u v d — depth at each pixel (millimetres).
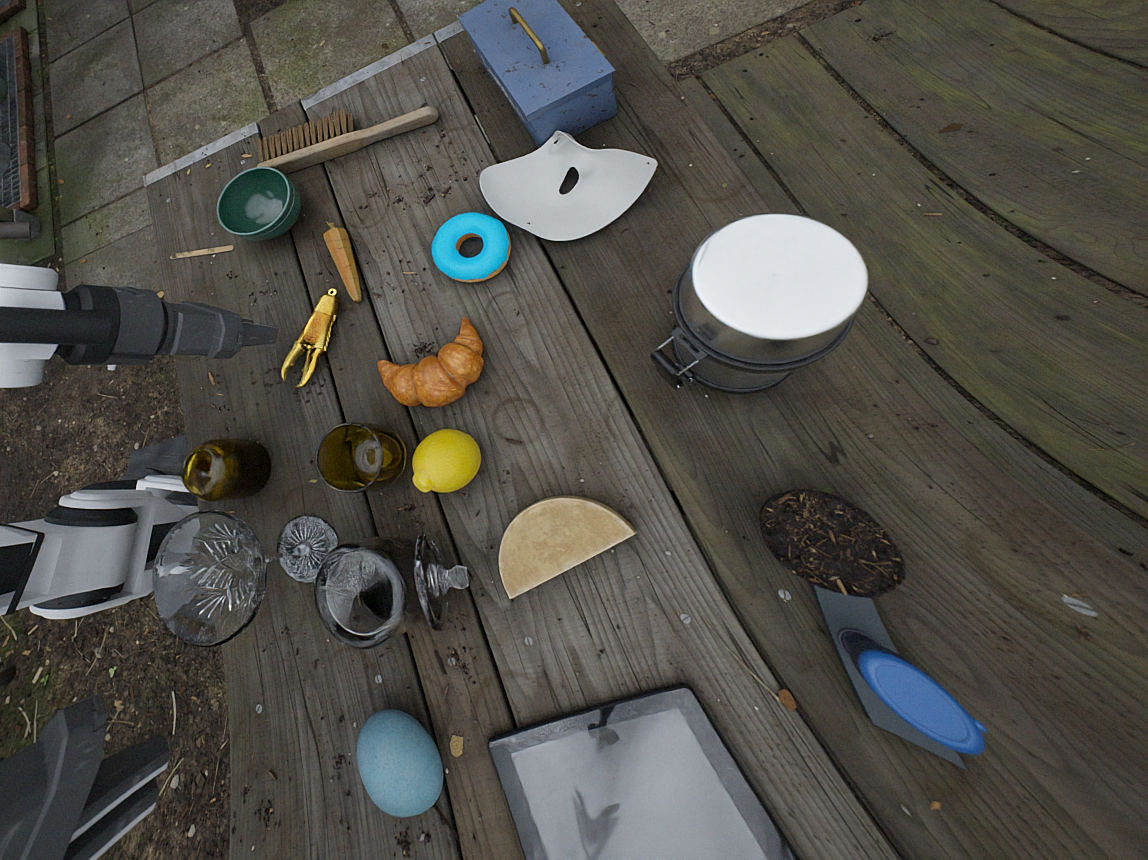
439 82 867
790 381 585
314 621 679
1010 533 513
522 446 658
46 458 1954
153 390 1883
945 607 511
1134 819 485
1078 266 1189
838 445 555
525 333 698
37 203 2398
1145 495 1092
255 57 2225
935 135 1317
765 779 520
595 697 563
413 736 573
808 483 554
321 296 795
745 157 1443
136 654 1610
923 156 1314
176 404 1832
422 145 841
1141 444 1105
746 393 577
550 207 731
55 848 441
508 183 751
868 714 505
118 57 2536
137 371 1933
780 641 531
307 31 2159
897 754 505
